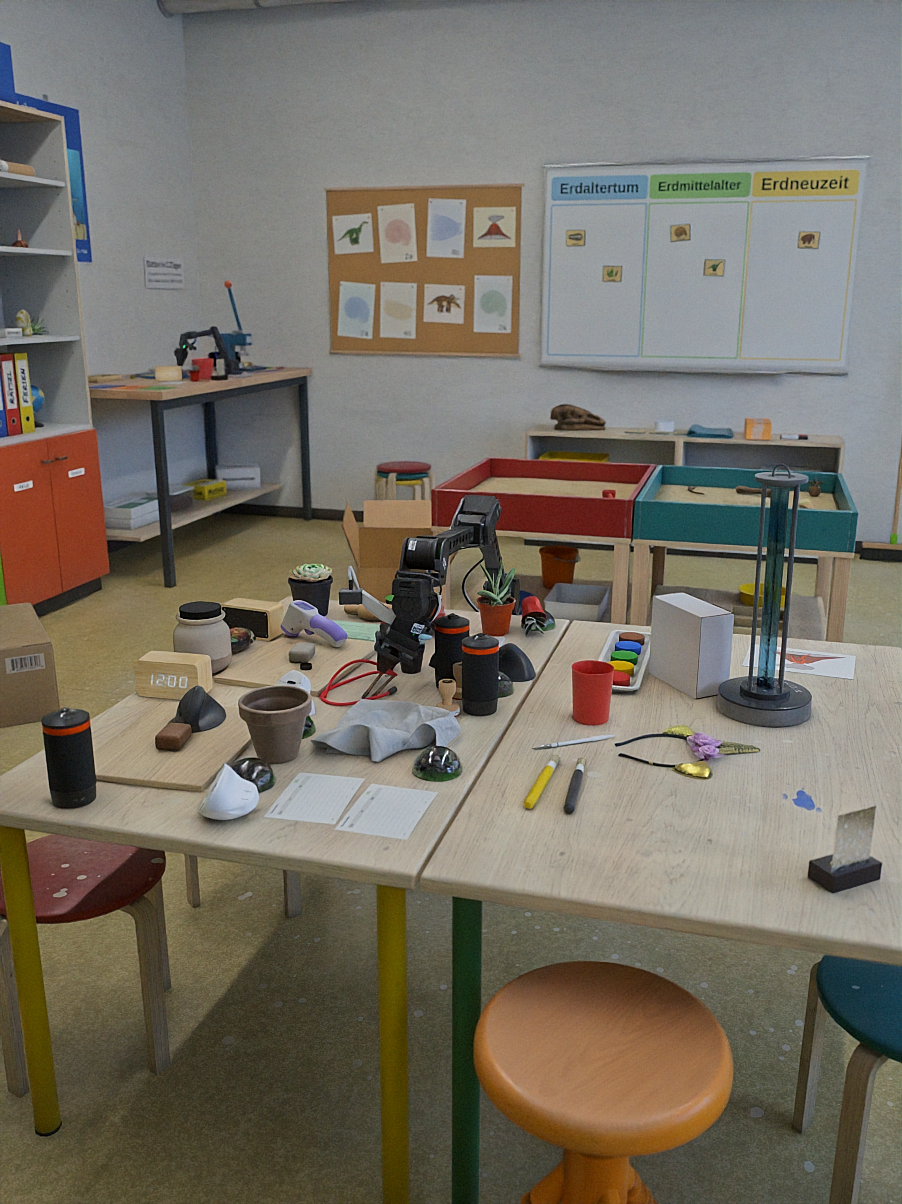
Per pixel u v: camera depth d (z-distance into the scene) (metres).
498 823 1.474
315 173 5.840
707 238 5.372
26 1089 1.796
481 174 5.605
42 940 2.223
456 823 1.474
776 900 1.289
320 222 5.907
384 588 4.633
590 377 5.739
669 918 1.264
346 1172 1.639
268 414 6.304
